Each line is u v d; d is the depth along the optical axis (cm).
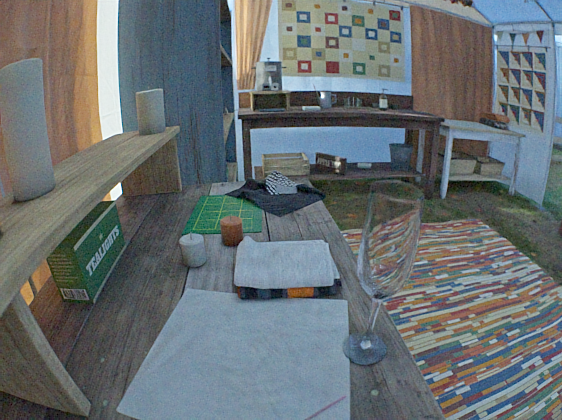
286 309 45.2
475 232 220.9
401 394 29.8
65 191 36.2
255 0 256.1
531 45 229.2
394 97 303.3
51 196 34.7
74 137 75.4
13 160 30.7
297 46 279.0
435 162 273.0
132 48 89.6
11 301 17.3
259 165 332.9
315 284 47.1
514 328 121.4
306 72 290.8
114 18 100.0
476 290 155.2
